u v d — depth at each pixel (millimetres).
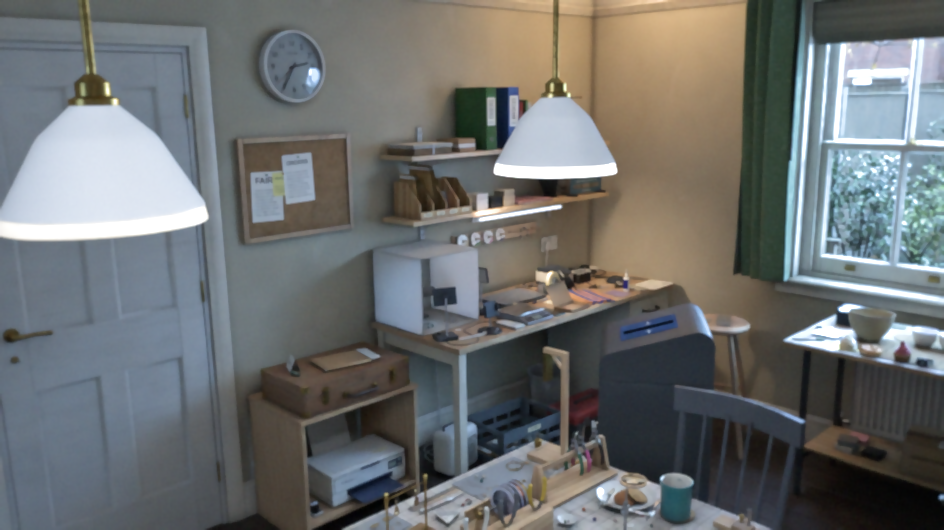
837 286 3902
